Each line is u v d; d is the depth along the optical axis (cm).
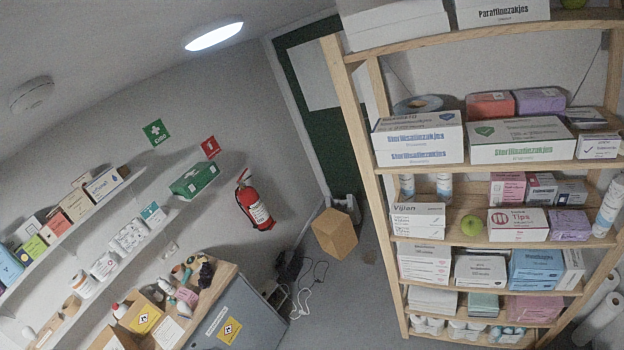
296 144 263.6
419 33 48.3
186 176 144.8
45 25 19.0
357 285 193.4
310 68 216.1
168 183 142.4
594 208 58.0
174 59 113.6
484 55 67.9
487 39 64.6
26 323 63.0
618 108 50.9
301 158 271.1
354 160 255.6
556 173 75.9
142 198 127.4
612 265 48.2
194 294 119.2
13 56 18.6
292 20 178.9
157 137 136.2
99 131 106.6
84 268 95.0
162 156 139.4
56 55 28.6
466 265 89.7
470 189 91.7
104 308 100.1
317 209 294.9
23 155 73.3
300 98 238.8
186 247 150.5
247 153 202.7
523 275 71.3
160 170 138.0
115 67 62.3
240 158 195.9
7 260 53.2
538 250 71.4
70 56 33.2
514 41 60.7
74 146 95.3
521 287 74.2
